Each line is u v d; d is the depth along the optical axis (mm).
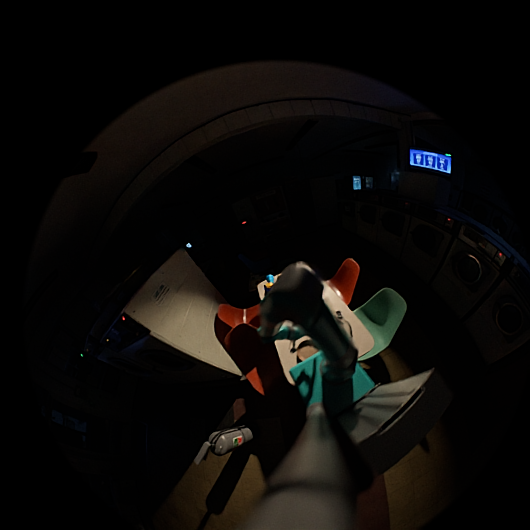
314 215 3151
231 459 903
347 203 2080
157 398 1644
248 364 1129
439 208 601
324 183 2587
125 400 1443
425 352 944
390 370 1038
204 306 1103
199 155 1147
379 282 1753
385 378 1015
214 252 3883
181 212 4494
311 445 78
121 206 735
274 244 3739
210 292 1263
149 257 3158
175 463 847
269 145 1759
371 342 666
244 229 3500
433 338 968
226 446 617
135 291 491
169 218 4184
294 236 3639
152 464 766
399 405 146
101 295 1475
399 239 1371
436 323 1032
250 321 1495
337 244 2814
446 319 861
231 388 1480
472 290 459
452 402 476
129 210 904
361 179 3731
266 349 1190
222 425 1187
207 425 1212
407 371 946
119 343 487
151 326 535
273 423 1106
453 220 412
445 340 865
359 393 398
